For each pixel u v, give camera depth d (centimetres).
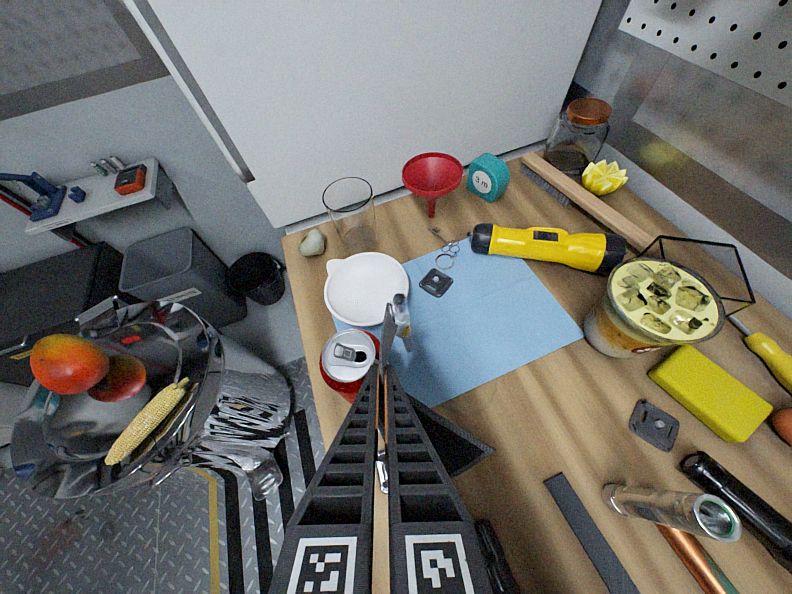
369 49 36.1
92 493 59.2
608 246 37.9
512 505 29.7
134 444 60.7
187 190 111.8
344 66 36.6
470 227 48.7
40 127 83.6
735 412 30.0
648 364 35.2
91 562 104.0
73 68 76.8
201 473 81.4
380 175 51.5
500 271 43.7
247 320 148.6
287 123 39.6
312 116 40.0
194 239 121.9
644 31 38.3
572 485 30.0
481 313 40.6
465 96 45.3
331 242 50.1
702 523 18.7
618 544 27.4
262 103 36.7
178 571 100.3
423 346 39.0
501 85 45.9
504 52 42.0
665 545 27.1
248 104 36.3
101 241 115.5
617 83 45.9
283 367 133.8
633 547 27.2
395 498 8.9
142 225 116.6
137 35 76.0
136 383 69.7
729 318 36.4
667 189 44.4
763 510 25.4
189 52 30.8
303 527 8.1
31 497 116.6
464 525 8.2
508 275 43.2
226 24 30.1
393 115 43.7
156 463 64.5
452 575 7.1
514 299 41.2
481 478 31.1
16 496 117.4
